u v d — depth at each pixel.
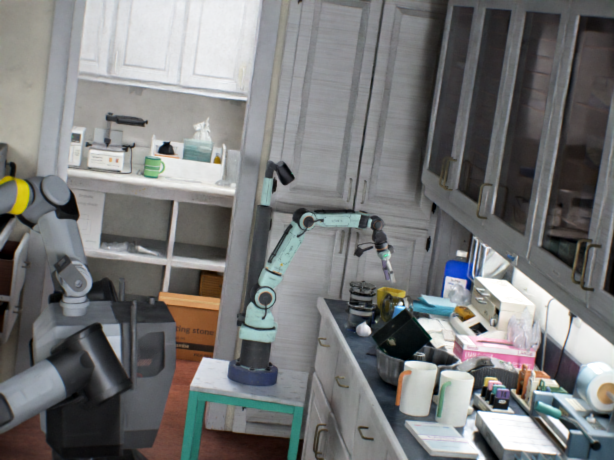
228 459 6.032
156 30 7.785
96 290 3.247
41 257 6.184
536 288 4.769
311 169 6.226
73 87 6.144
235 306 6.315
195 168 7.875
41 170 6.120
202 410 4.962
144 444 3.064
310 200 6.248
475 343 4.526
